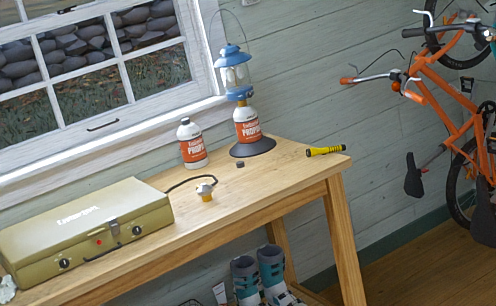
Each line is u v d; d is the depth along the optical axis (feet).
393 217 12.187
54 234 7.467
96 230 7.415
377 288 11.259
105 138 9.180
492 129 12.209
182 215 8.074
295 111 10.718
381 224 12.066
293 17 10.410
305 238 11.244
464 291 10.666
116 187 8.401
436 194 12.652
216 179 8.800
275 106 10.511
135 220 7.640
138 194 8.025
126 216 7.576
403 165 12.100
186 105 9.842
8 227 7.951
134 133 9.219
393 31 11.467
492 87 11.872
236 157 9.477
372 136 11.616
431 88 12.134
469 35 11.887
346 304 9.381
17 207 8.758
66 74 8.962
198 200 8.385
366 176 11.699
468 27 7.839
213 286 10.006
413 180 10.771
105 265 7.304
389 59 11.524
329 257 11.579
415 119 12.061
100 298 7.401
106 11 9.075
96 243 7.448
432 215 12.611
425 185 12.463
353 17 10.991
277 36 10.320
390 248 12.202
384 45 11.417
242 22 9.975
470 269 11.183
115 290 7.476
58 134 9.020
